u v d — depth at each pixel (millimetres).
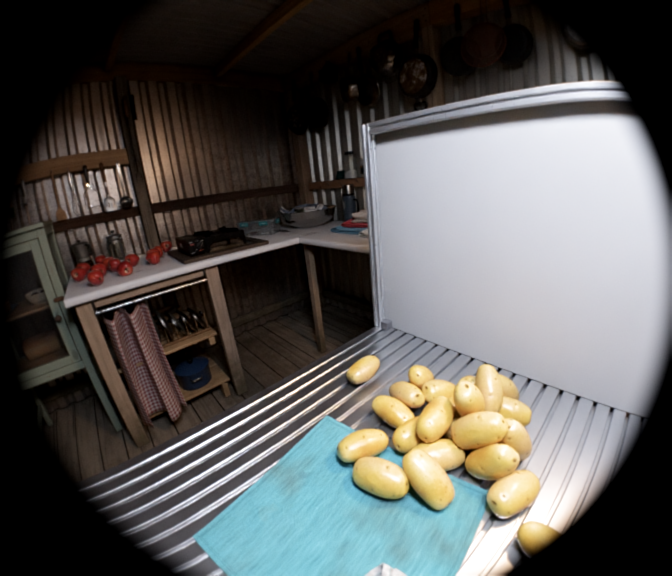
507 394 587
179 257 1583
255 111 2334
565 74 1134
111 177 1759
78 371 1803
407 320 957
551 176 549
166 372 1539
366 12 1516
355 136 2152
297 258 2872
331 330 2540
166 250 1880
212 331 1741
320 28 1669
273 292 2770
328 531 417
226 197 2266
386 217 902
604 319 540
